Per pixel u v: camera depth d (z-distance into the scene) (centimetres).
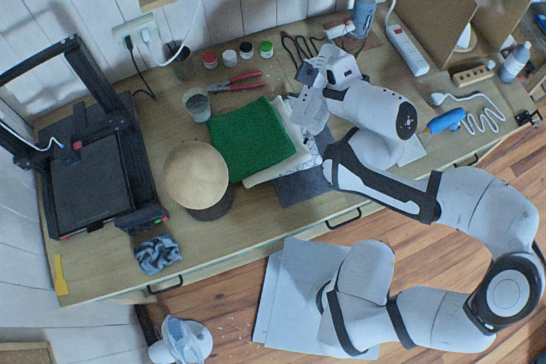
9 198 80.6
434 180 54.0
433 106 101.9
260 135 95.5
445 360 141.1
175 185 71.3
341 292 66.4
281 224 89.9
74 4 74.7
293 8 109.5
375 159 65.0
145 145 99.1
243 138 95.3
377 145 65.6
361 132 67.9
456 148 96.5
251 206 91.9
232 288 159.9
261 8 104.7
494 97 103.3
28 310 69.9
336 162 63.6
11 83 85.6
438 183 53.4
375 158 65.0
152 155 97.9
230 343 150.0
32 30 74.4
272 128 96.0
